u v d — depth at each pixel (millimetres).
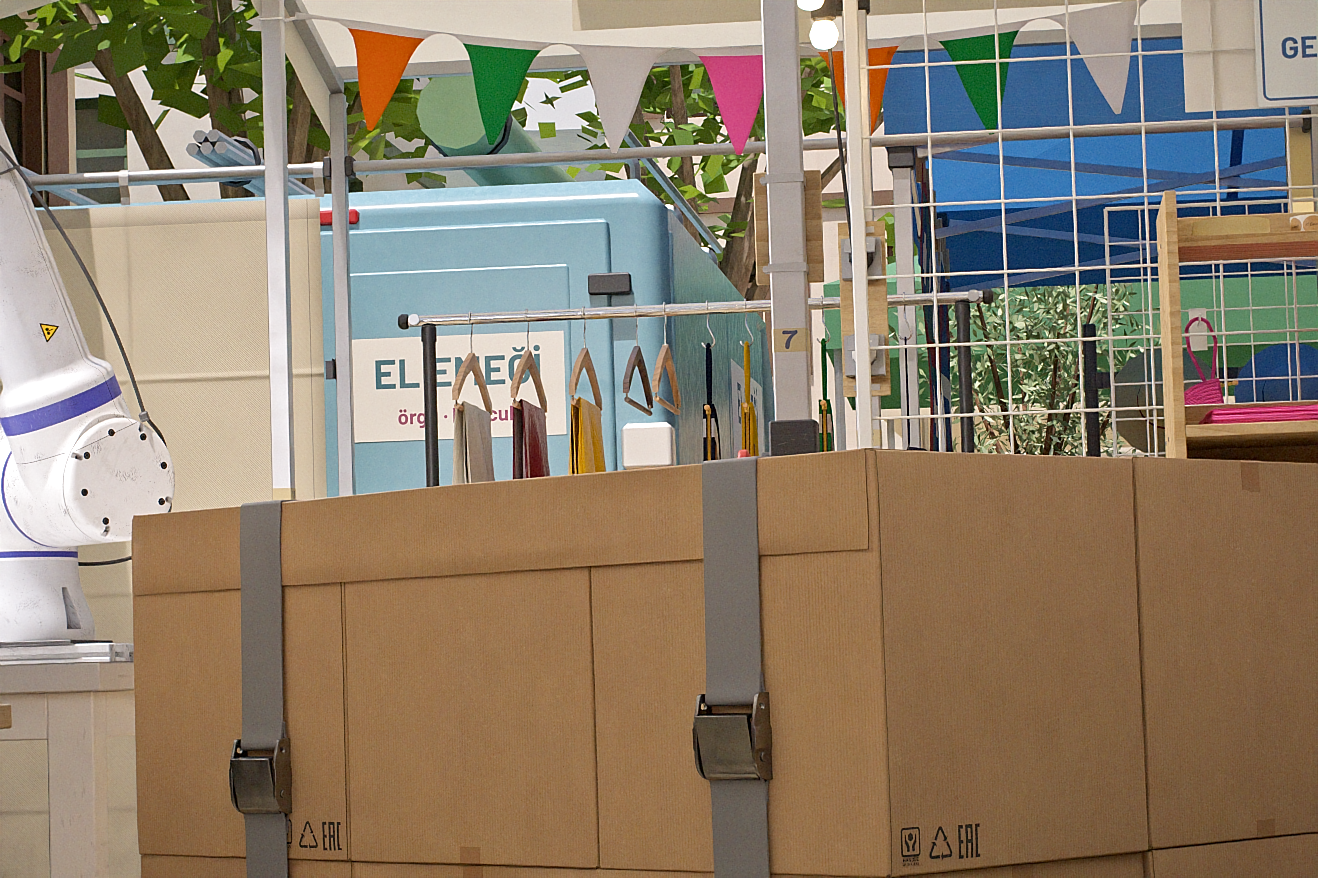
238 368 7257
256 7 6654
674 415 7682
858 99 4665
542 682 2219
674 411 6963
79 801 3124
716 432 6845
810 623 2044
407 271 7671
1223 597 2253
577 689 2195
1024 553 2105
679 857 2123
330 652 2381
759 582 2076
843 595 2025
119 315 7291
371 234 7687
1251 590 2276
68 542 4231
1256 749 2267
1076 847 2121
